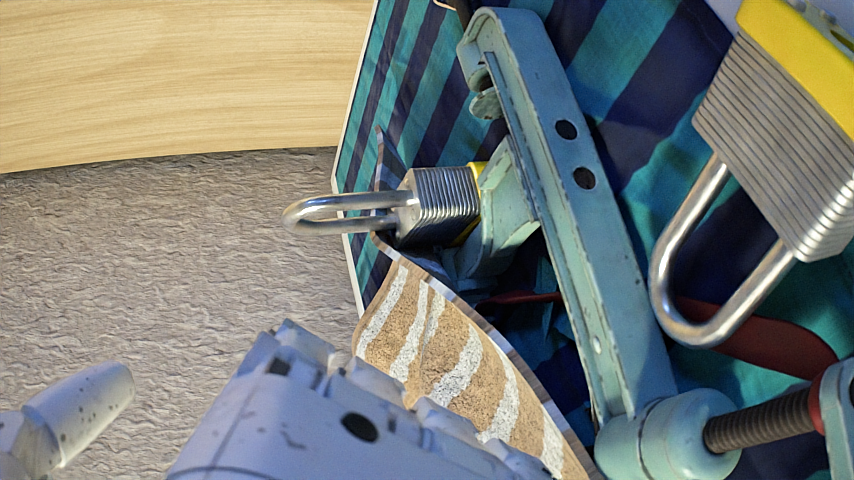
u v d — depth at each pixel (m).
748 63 0.114
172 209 0.683
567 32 0.223
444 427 0.124
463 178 0.279
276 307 0.657
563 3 0.223
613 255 0.185
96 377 0.099
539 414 0.207
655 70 0.179
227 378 0.595
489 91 0.239
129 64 0.554
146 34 0.529
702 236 0.167
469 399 0.279
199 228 0.681
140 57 0.552
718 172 0.140
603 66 0.205
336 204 0.260
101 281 0.605
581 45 0.216
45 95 0.538
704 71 0.158
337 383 0.089
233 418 0.067
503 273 0.294
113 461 0.504
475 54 0.249
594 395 0.184
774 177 0.112
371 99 0.493
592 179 0.196
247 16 0.556
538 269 0.255
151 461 0.519
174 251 0.655
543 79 0.210
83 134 0.614
